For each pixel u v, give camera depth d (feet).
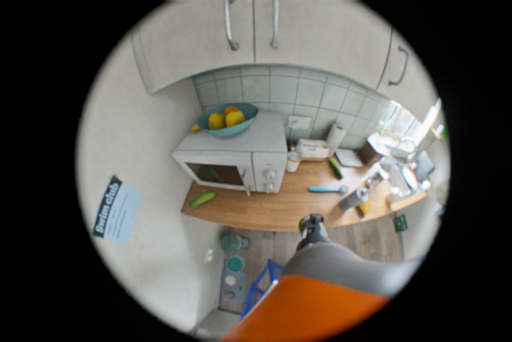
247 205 1.546
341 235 3.195
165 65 0.488
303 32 0.363
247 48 0.499
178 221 1.318
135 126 0.624
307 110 1.780
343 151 2.243
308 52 0.479
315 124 1.994
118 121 0.397
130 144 0.594
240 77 1.406
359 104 1.418
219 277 2.207
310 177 1.856
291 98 1.643
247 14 0.279
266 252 3.097
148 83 0.567
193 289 1.021
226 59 0.561
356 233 3.088
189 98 1.449
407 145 1.944
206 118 1.269
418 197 1.013
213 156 1.041
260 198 1.622
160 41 0.279
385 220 3.020
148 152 0.857
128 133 0.549
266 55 0.540
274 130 1.319
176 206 1.331
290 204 1.542
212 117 1.088
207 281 1.601
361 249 2.540
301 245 0.439
